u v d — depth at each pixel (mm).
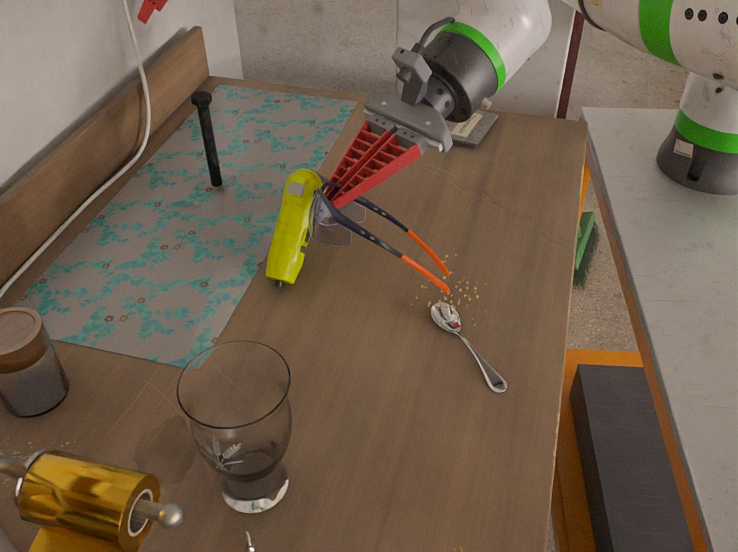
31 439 702
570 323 2000
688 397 771
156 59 1136
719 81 553
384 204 989
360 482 662
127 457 686
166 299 849
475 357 768
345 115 1174
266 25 1420
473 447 689
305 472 671
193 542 620
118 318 826
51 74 939
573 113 2884
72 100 989
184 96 1215
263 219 964
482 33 847
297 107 1196
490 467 673
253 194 1008
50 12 917
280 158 1078
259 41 1447
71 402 736
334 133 1131
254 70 1494
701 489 688
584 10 646
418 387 746
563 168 1051
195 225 956
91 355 785
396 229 946
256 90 1243
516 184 1021
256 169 1056
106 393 744
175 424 714
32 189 890
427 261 897
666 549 1165
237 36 1452
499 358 774
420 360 774
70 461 452
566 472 1391
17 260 886
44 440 701
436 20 1320
